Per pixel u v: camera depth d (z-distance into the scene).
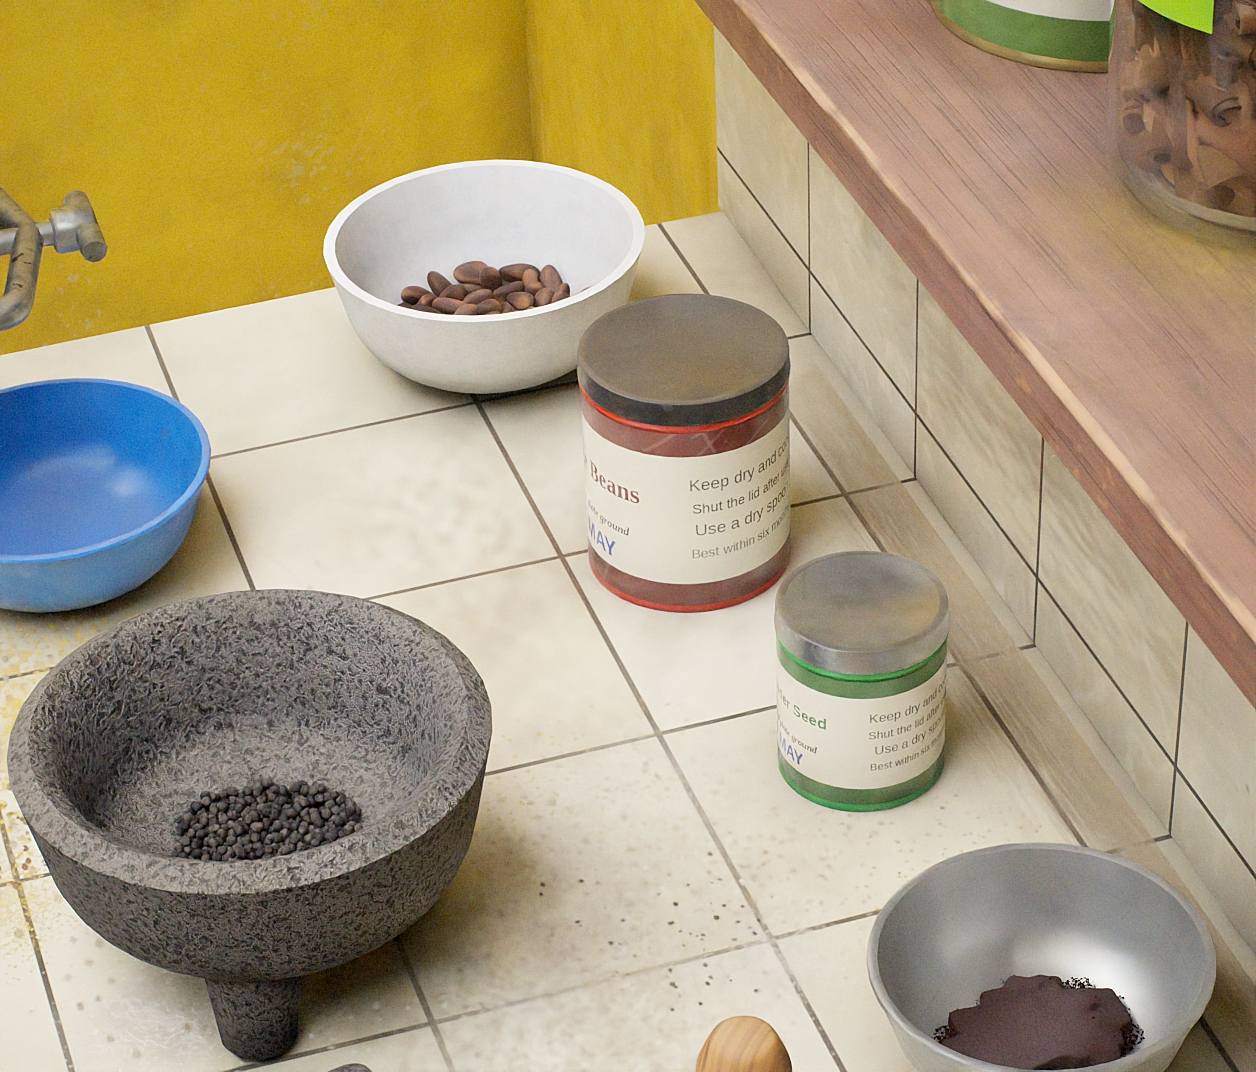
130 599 1.645
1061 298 0.984
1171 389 0.942
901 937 1.358
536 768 1.527
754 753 1.530
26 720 1.370
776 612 1.468
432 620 1.622
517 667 1.589
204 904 1.292
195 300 2.375
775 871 1.463
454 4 2.309
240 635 1.436
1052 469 1.516
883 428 1.735
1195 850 1.444
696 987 1.404
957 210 1.028
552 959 1.422
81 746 1.394
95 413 1.698
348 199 2.369
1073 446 0.942
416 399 1.782
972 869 1.376
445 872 1.350
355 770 1.433
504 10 2.324
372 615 1.423
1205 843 1.432
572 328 1.727
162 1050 1.383
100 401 1.696
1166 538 0.891
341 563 1.663
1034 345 0.963
